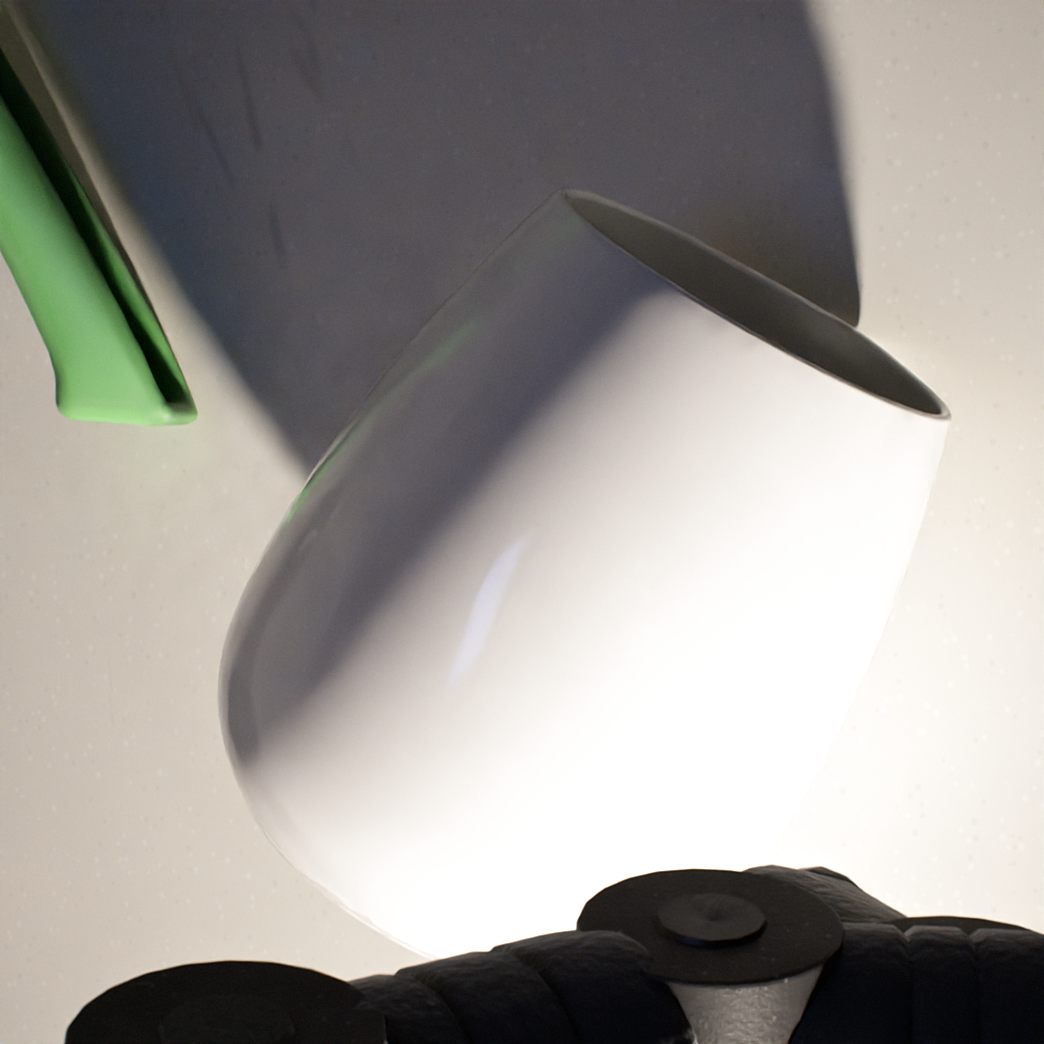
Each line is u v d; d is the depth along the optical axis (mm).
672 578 317
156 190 432
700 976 206
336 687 327
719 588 318
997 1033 207
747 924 213
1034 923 366
